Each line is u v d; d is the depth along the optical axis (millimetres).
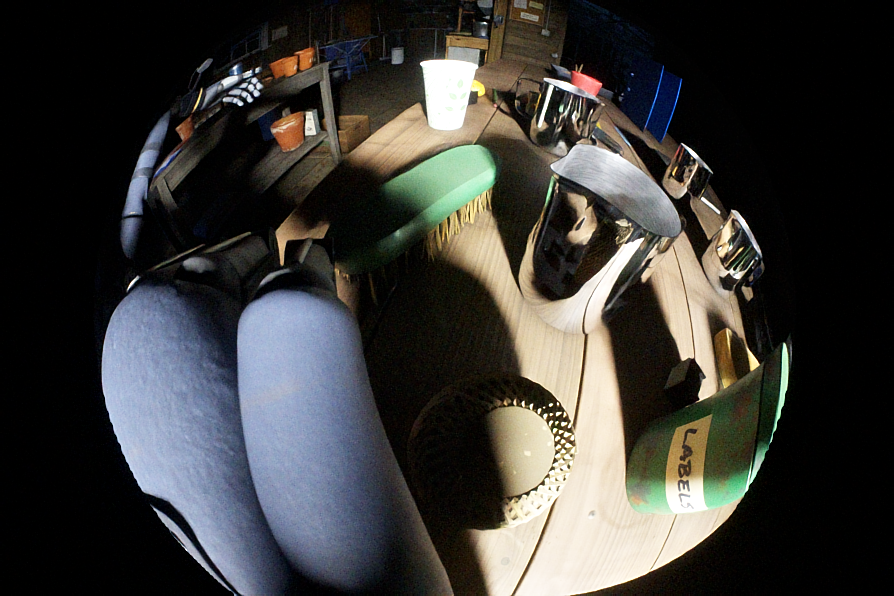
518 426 95
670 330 203
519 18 1284
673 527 104
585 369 184
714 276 228
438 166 209
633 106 565
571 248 138
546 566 110
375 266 174
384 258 173
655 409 166
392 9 3294
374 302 202
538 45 1538
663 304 218
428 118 344
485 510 82
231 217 1021
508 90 520
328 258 66
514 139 348
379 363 180
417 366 180
